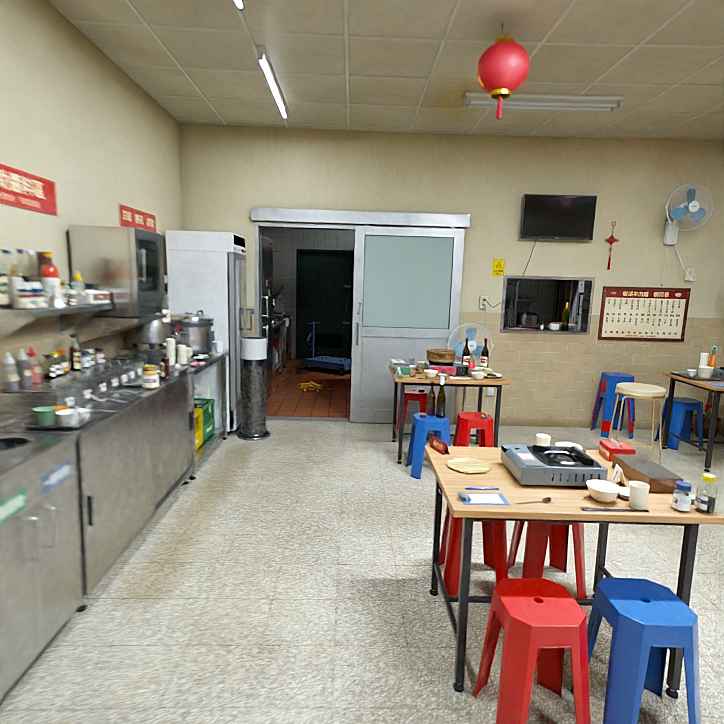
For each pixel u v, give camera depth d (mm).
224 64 3633
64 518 2103
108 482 2450
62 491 2081
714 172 5212
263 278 5558
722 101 4133
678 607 1749
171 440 3347
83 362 3126
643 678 1667
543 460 2063
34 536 1910
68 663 2037
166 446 3258
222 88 4088
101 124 3506
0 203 2534
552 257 5309
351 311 9685
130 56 3571
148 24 3112
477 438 4895
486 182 5179
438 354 4344
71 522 2157
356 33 3120
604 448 2387
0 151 2531
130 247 3095
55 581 2058
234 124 5021
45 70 2884
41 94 2849
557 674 1929
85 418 2336
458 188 5182
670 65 3485
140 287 3185
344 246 9499
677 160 5186
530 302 9574
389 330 5343
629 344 5469
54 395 2428
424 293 5304
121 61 3661
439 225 5171
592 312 5408
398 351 5395
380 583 2603
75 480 2176
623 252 5317
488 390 5477
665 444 4941
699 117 4511
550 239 5280
